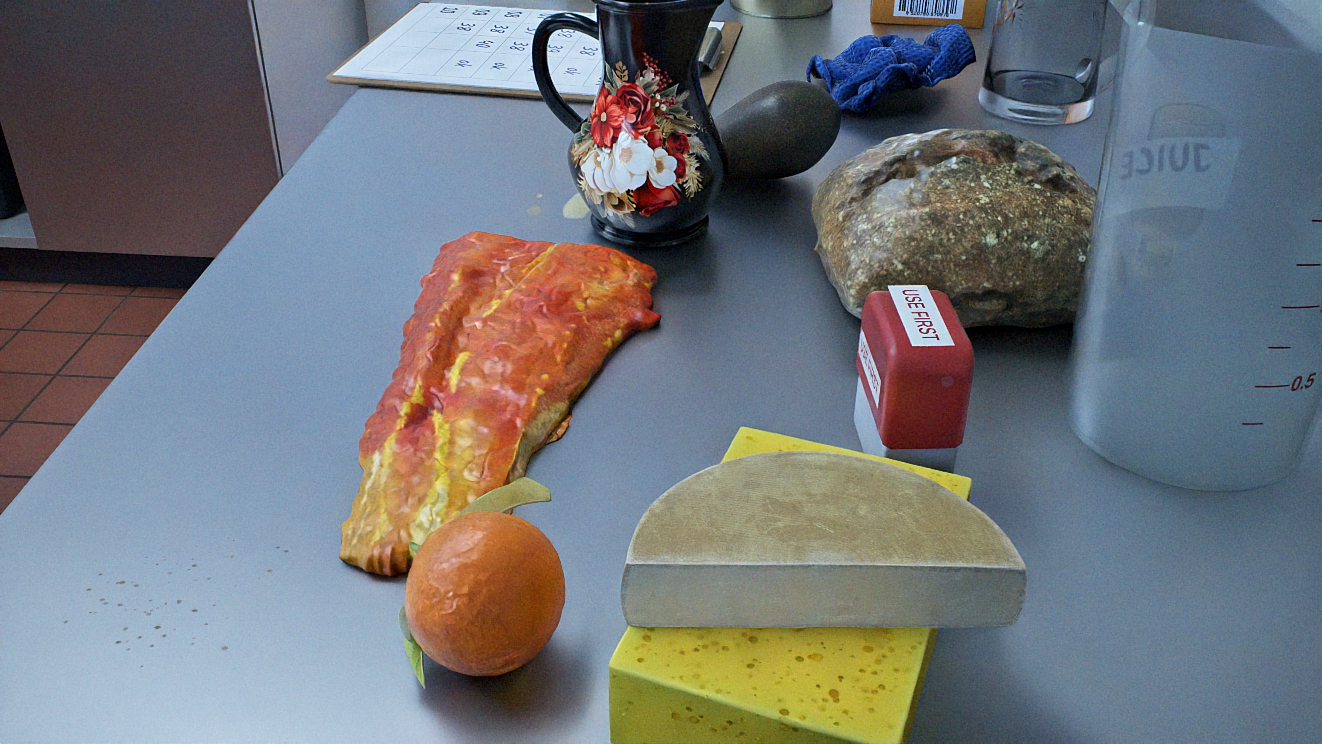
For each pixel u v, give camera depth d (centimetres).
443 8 115.1
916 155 66.9
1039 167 66.4
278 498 54.1
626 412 60.0
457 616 42.2
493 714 43.8
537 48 74.0
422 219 78.1
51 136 228.0
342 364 63.4
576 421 59.3
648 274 70.3
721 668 40.5
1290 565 51.0
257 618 47.8
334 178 83.3
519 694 44.6
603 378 62.6
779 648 41.3
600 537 52.1
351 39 266.5
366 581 49.6
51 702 44.1
